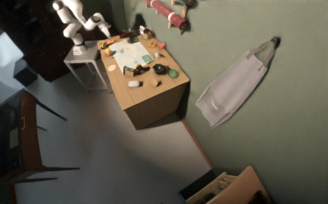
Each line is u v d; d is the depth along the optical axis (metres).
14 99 0.809
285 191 0.562
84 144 1.556
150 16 1.292
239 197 0.711
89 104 1.840
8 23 0.768
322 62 0.254
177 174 1.541
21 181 0.661
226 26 0.586
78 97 1.869
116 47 1.279
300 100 0.389
